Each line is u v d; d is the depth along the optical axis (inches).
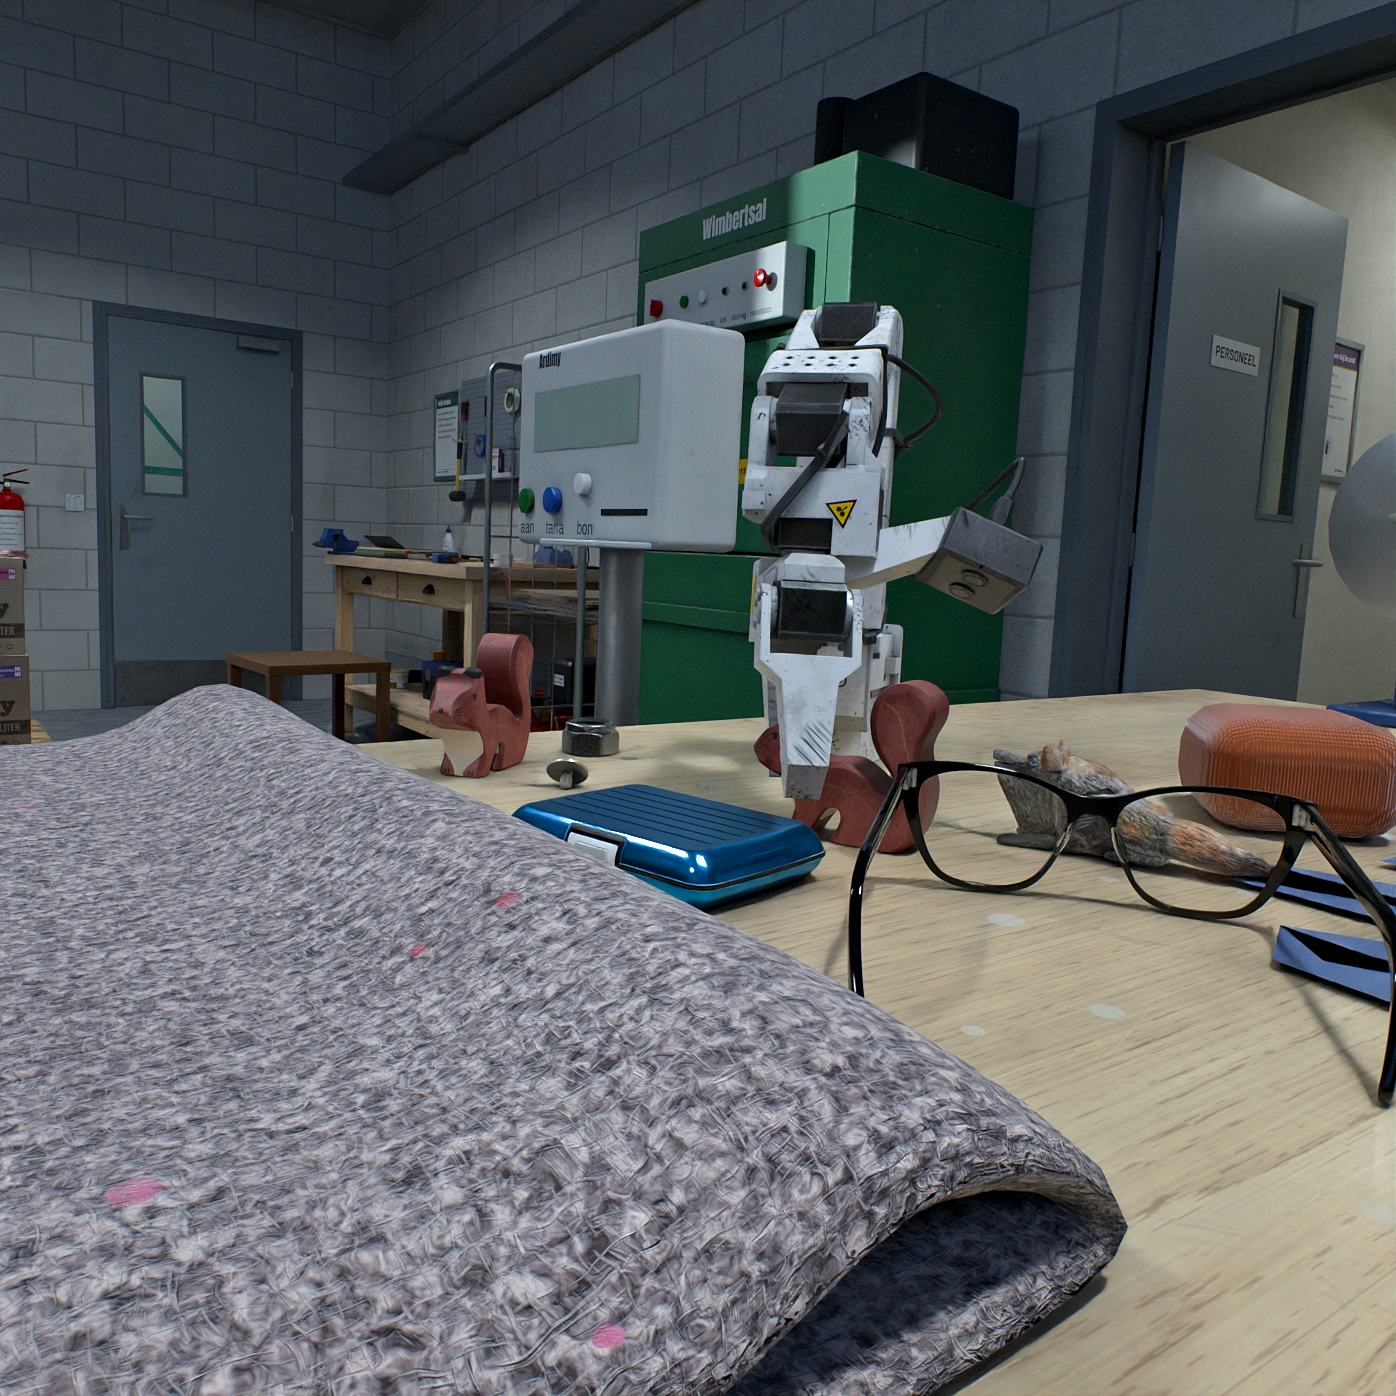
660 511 39.10
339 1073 8.34
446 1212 6.56
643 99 176.14
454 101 206.66
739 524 112.04
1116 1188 8.82
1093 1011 12.30
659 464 38.94
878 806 18.47
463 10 227.53
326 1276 6.08
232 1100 7.99
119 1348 5.52
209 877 12.88
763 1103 6.93
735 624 111.54
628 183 180.48
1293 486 135.65
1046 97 116.10
